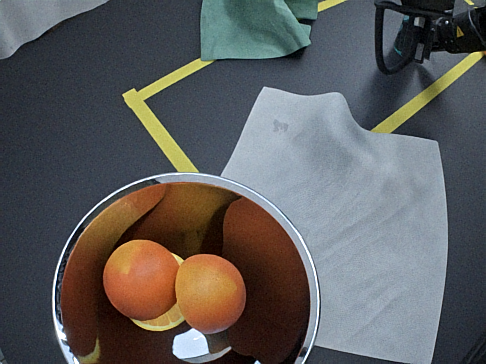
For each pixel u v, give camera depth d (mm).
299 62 537
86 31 579
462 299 364
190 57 539
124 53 546
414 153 461
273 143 463
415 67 545
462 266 384
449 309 359
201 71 524
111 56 543
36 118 483
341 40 567
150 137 467
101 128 473
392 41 575
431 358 331
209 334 351
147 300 301
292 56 543
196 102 495
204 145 461
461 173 448
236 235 371
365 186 395
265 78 518
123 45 555
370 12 614
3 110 493
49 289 366
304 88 511
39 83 519
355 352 340
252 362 314
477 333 342
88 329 303
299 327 297
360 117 488
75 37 572
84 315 308
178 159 451
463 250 395
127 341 330
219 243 381
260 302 355
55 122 479
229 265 334
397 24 602
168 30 572
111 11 606
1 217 406
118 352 312
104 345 306
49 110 490
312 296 295
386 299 368
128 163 447
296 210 419
